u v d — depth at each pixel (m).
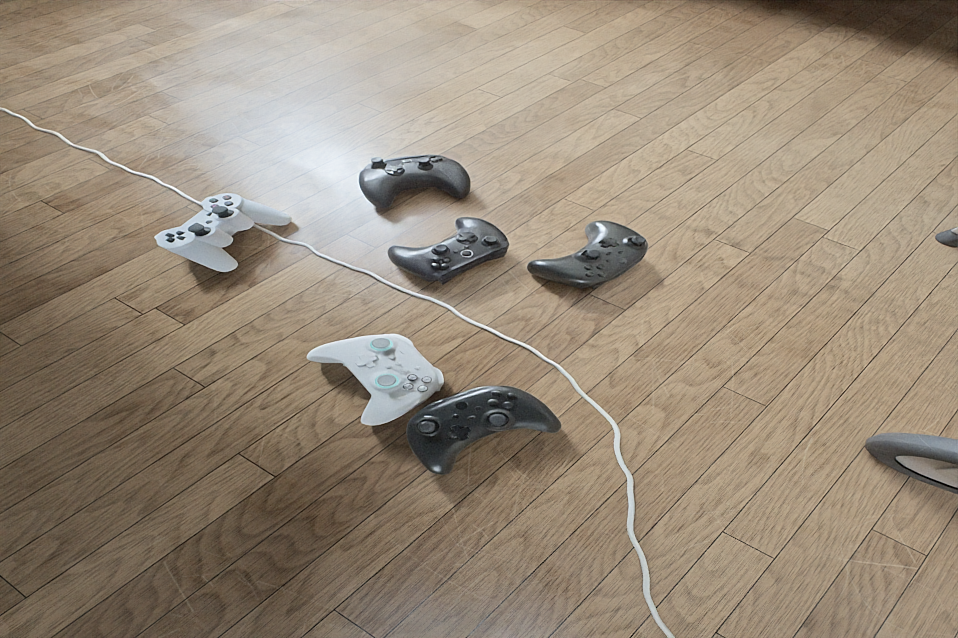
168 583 0.292
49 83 0.539
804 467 0.332
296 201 0.453
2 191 0.454
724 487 0.325
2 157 0.478
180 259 0.416
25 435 0.337
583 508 0.317
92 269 0.410
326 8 0.626
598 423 0.346
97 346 0.373
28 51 0.569
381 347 0.325
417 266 0.371
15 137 0.493
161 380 0.359
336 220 0.441
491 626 0.283
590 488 0.323
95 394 0.353
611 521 0.313
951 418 0.352
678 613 0.287
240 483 0.322
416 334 0.382
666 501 0.320
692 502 0.320
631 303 0.399
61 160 0.477
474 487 0.323
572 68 0.565
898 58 0.584
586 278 0.366
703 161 0.487
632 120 0.519
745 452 0.337
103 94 0.530
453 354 0.373
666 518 0.314
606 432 0.343
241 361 0.368
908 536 0.311
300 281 0.406
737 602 0.291
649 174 0.477
